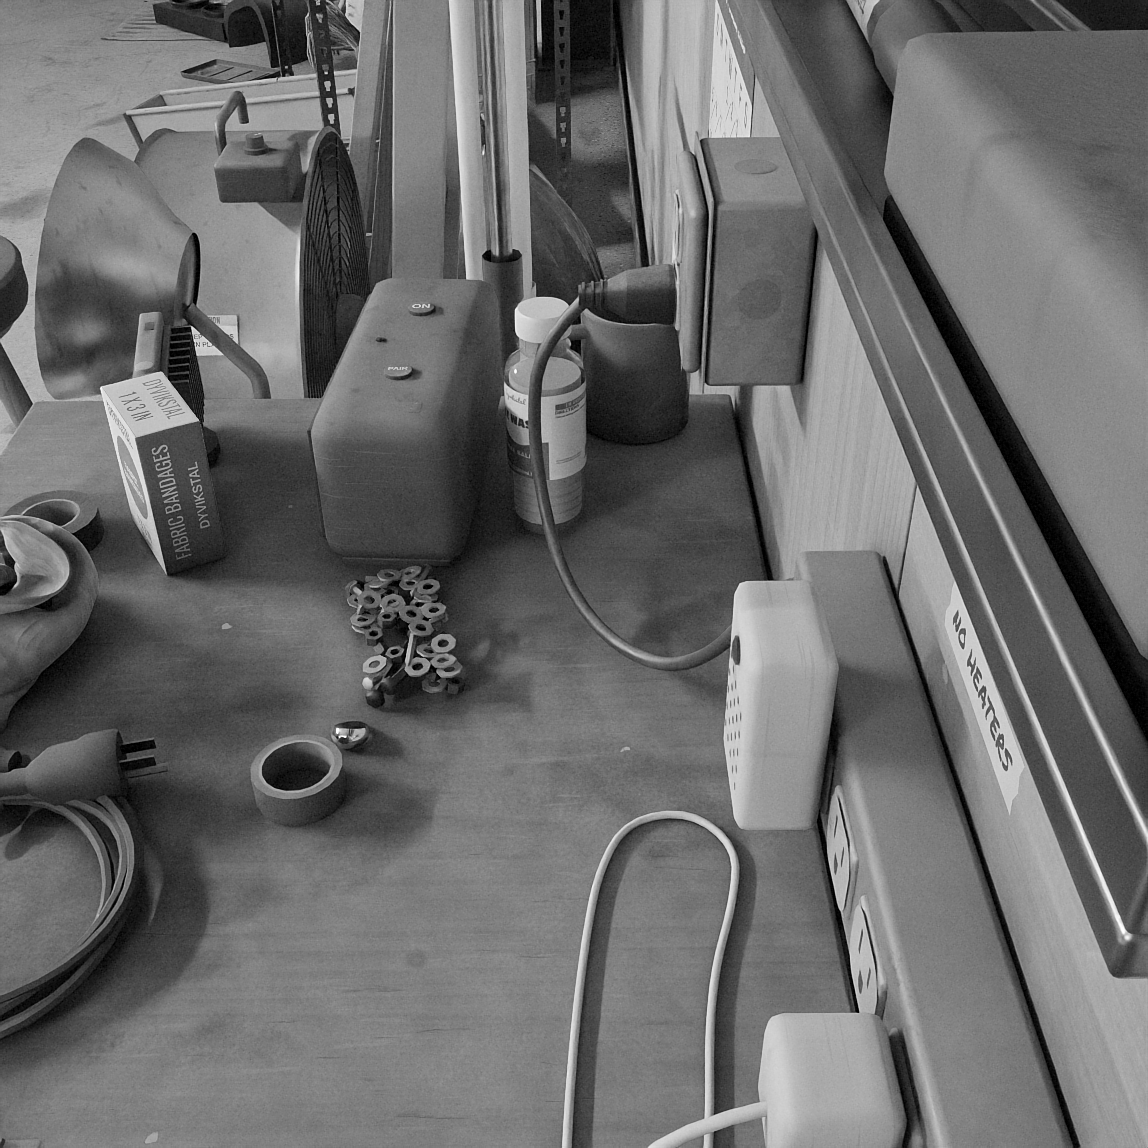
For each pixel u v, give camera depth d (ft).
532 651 2.512
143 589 2.686
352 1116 1.743
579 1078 1.784
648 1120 1.733
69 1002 1.891
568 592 2.546
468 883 2.058
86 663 2.500
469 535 2.828
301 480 3.014
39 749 2.312
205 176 6.172
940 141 0.604
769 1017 1.857
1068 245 0.460
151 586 2.694
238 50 16.927
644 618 2.589
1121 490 0.406
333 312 6.729
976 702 1.314
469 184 5.566
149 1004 1.887
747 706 1.397
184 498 2.649
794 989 1.894
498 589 2.671
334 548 2.712
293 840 2.134
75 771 2.137
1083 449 0.437
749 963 1.931
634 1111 1.744
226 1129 1.730
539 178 9.581
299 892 2.048
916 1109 1.118
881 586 1.649
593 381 3.074
